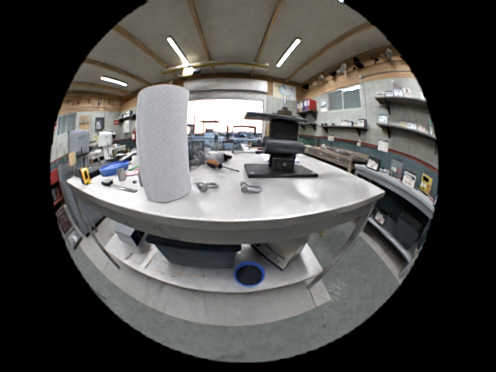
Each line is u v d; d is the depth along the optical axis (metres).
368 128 1.219
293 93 3.248
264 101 3.212
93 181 0.211
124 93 2.200
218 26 0.942
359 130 1.409
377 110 0.918
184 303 0.370
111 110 2.120
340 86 1.621
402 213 0.436
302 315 0.281
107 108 1.872
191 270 0.506
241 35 1.244
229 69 2.696
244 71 2.830
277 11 0.495
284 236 0.238
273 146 0.384
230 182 0.332
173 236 0.215
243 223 0.185
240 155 0.742
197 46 1.453
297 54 1.638
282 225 0.195
